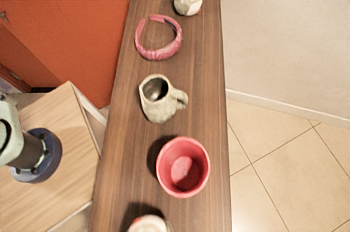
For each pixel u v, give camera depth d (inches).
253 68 50.40
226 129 19.72
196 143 15.60
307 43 39.06
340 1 30.50
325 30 35.47
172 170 18.43
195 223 16.91
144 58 23.87
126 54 24.35
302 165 56.40
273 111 63.15
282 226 51.33
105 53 49.89
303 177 55.20
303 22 35.61
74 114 28.48
